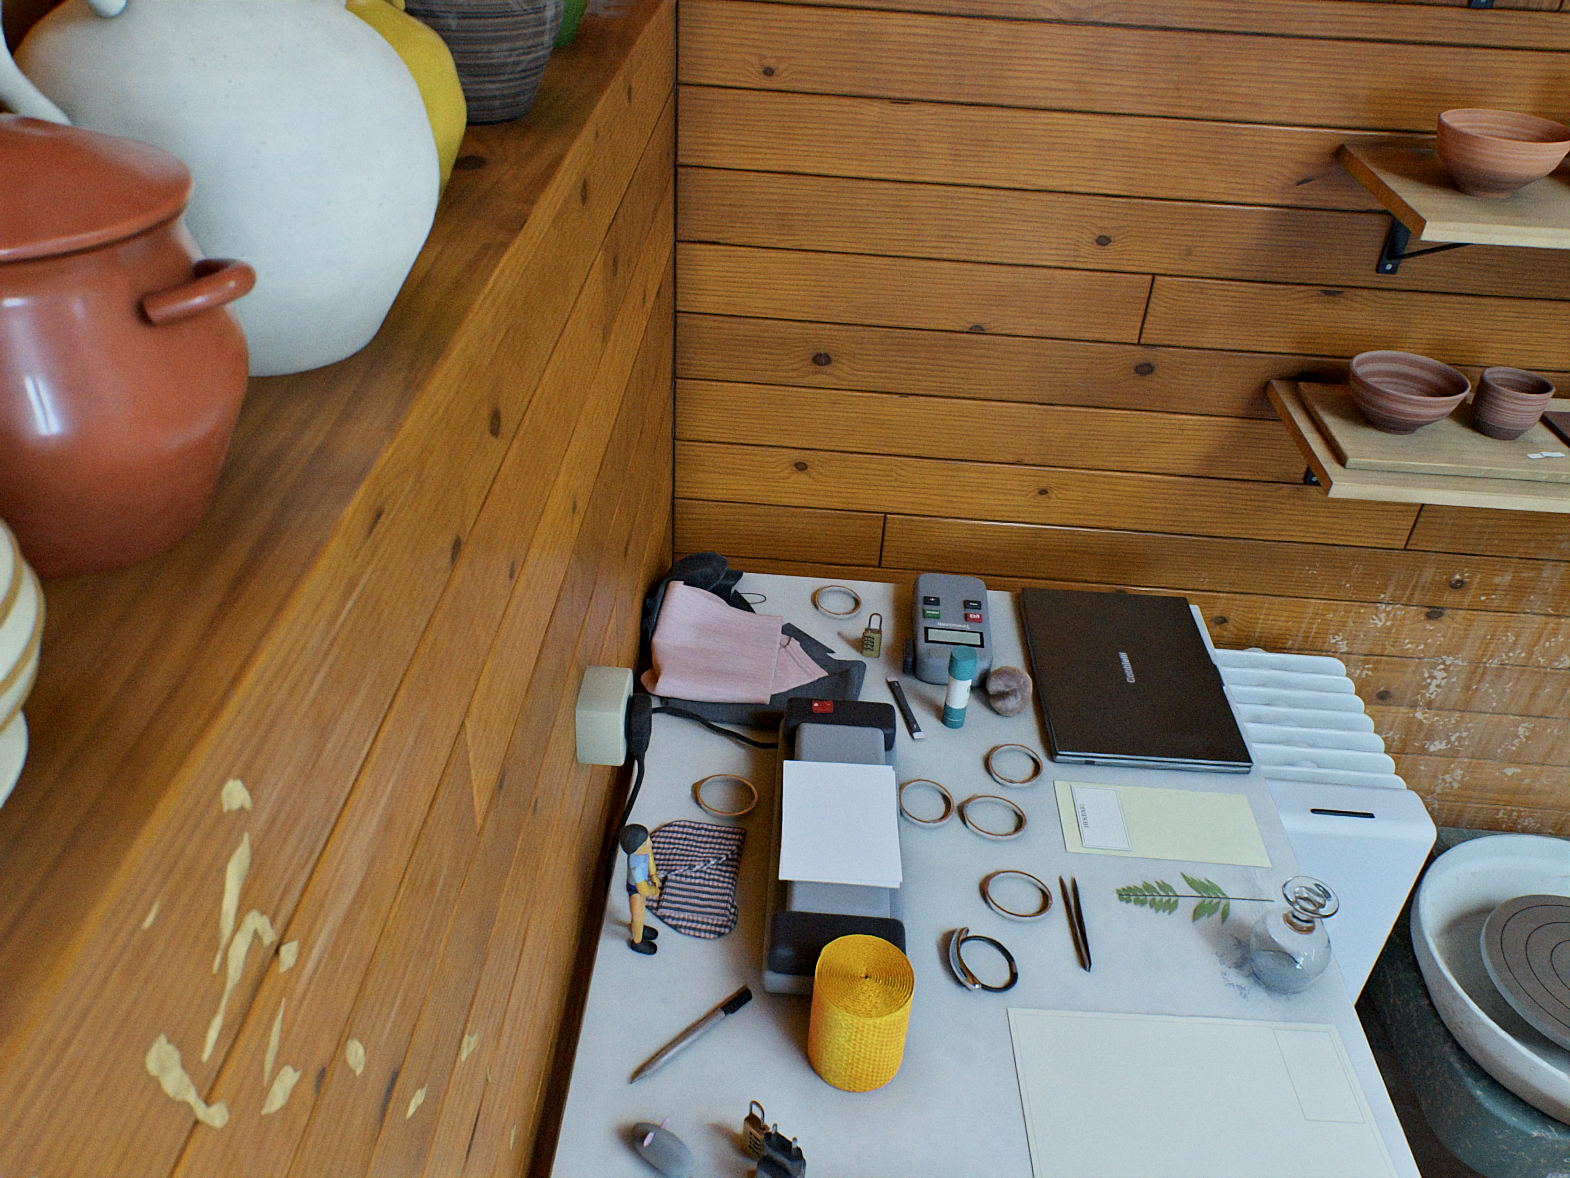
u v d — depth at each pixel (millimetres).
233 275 382
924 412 1722
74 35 464
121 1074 356
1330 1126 1078
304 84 473
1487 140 1294
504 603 786
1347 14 1424
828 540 1846
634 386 1319
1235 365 1665
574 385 973
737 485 1799
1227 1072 1114
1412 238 1561
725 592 1639
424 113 534
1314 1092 1103
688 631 1533
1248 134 1500
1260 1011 1169
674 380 1716
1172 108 1486
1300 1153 1056
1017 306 1631
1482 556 1816
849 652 1571
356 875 543
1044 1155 1040
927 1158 1032
